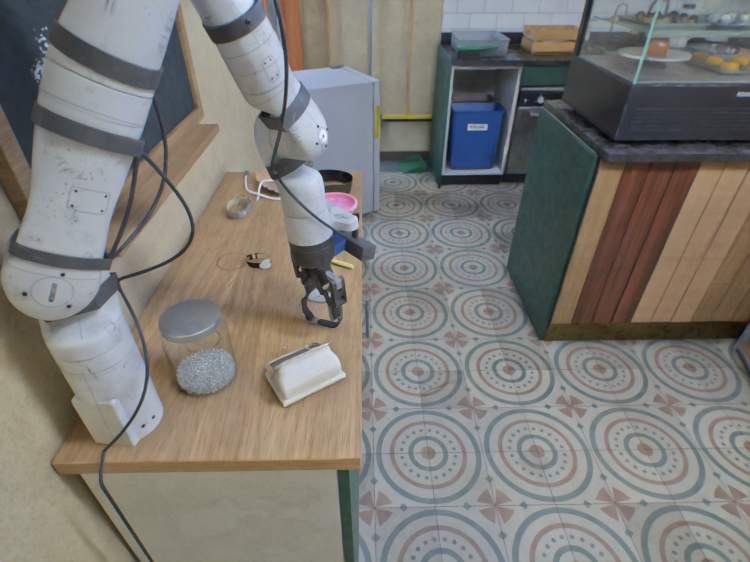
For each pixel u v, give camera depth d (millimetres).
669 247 1824
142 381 644
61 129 420
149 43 422
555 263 1947
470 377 1956
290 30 3190
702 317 2051
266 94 559
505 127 3329
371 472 1602
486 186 3524
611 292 1956
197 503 750
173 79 1041
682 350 2087
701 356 2057
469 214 3154
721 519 1470
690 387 1912
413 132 3832
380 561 1370
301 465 654
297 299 938
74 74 406
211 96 1340
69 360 559
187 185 1152
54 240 464
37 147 434
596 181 1646
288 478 710
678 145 1612
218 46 519
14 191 566
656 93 1511
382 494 1538
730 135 1600
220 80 1426
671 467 1617
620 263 1866
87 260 490
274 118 582
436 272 2590
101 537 765
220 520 784
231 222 1202
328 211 738
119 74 414
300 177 676
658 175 1639
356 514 1101
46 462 636
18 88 573
